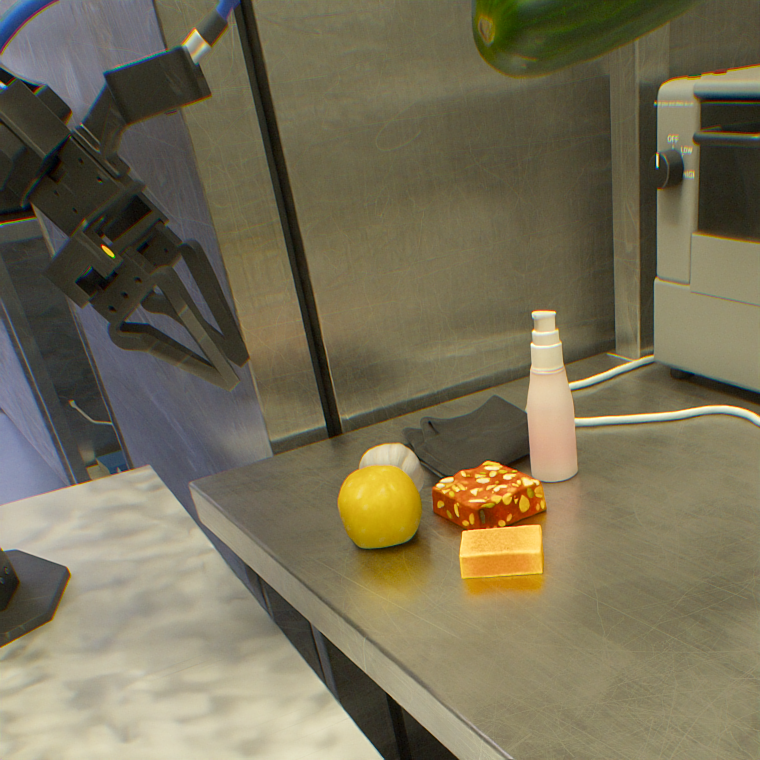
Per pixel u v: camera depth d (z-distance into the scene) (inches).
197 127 28.23
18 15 17.97
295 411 34.23
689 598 23.24
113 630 30.49
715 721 19.27
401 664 22.06
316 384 34.20
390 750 44.99
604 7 10.75
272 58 28.52
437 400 37.42
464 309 36.21
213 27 19.81
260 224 30.53
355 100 30.43
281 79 28.93
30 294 99.79
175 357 22.30
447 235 34.39
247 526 28.98
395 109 31.27
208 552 34.51
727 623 22.18
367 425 36.18
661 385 35.97
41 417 106.76
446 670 21.65
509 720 19.92
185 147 28.81
